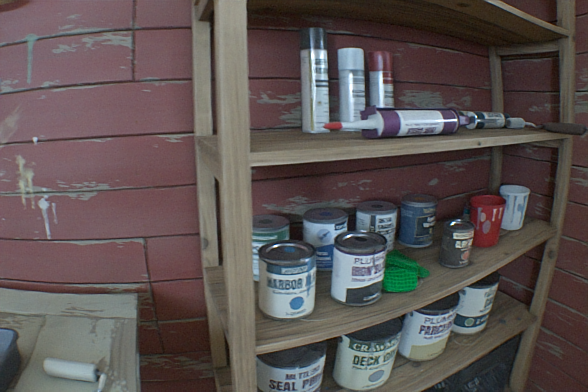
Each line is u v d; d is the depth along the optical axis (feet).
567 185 2.501
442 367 2.369
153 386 2.858
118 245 2.669
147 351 2.810
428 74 3.264
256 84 2.827
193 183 2.780
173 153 2.716
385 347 2.270
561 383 2.585
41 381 1.299
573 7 2.301
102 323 2.047
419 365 2.506
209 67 2.597
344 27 2.975
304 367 2.100
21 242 2.440
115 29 2.508
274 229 2.476
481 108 3.537
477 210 2.623
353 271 2.020
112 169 2.607
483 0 1.913
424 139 1.958
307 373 2.108
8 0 2.030
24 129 2.384
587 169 2.426
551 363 2.691
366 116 2.104
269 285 1.955
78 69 2.461
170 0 2.585
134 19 2.592
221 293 2.315
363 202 2.978
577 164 2.526
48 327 1.849
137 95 2.602
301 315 1.951
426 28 3.108
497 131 2.489
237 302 1.633
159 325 2.818
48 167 2.468
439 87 3.318
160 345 2.840
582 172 2.474
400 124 2.014
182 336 2.881
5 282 2.404
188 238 2.811
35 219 2.466
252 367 1.700
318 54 2.598
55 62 2.403
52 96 2.426
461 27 2.858
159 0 2.563
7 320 1.812
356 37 3.014
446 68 3.328
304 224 2.710
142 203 2.691
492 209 2.499
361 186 3.169
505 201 2.586
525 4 2.946
